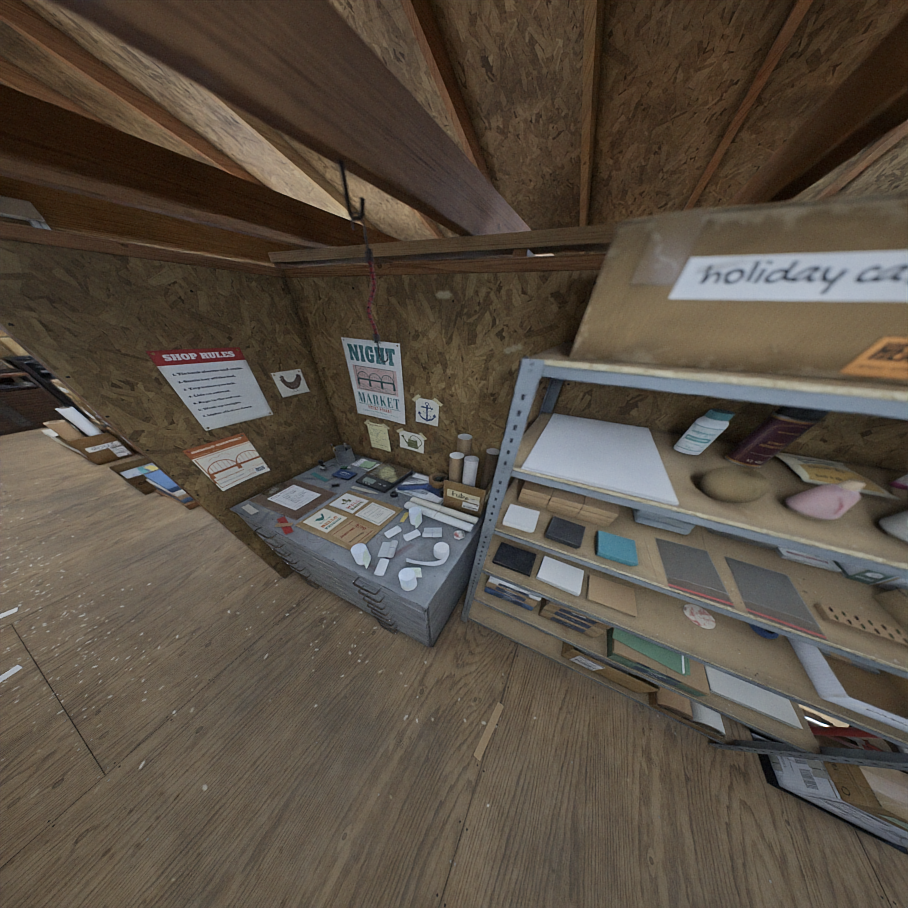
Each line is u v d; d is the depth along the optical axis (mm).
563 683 1207
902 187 1293
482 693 1164
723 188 1447
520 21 945
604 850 828
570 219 1859
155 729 1030
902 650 478
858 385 284
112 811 860
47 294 602
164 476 2125
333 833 838
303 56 281
